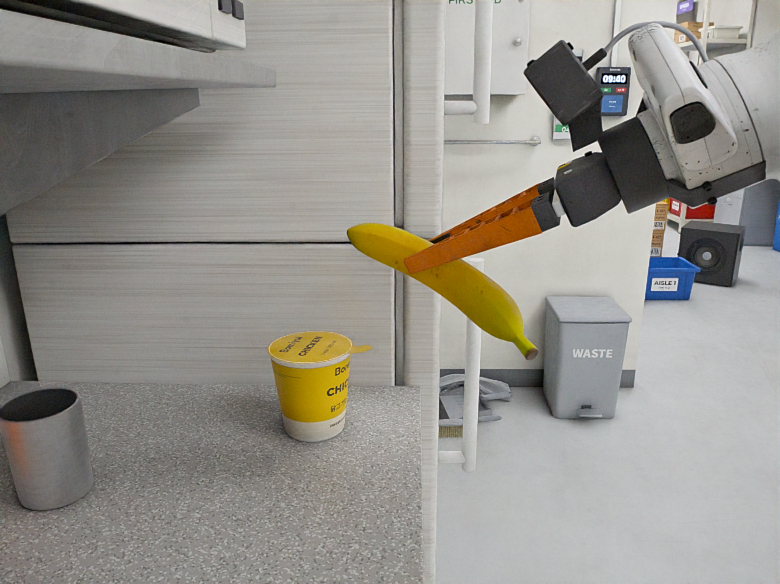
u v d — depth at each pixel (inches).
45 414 25.01
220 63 20.09
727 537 71.58
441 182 31.27
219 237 32.39
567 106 15.65
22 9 12.54
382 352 34.03
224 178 31.43
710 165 14.75
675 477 83.45
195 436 28.80
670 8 90.78
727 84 14.46
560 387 97.53
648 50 13.93
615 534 72.64
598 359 95.63
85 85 19.93
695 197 15.52
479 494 80.64
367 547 21.52
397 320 33.92
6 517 23.02
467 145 98.21
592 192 15.62
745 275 178.84
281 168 31.16
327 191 31.43
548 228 15.79
